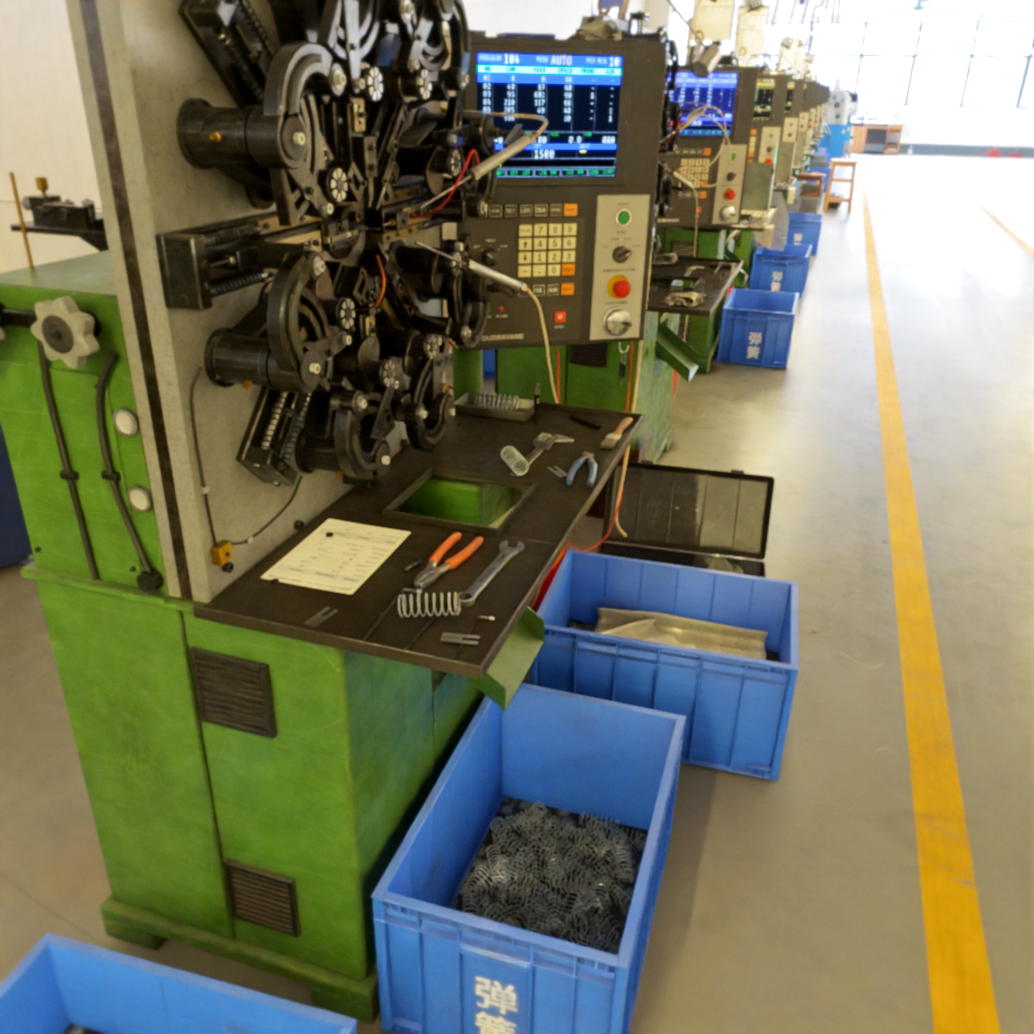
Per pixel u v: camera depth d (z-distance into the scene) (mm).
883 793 2066
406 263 1622
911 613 2781
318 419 1428
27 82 3977
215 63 1096
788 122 7307
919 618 2756
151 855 1569
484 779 1867
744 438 4150
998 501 3558
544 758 1932
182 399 1144
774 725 2038
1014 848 1924
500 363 3259
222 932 1595
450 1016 1472
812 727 2275
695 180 3443
